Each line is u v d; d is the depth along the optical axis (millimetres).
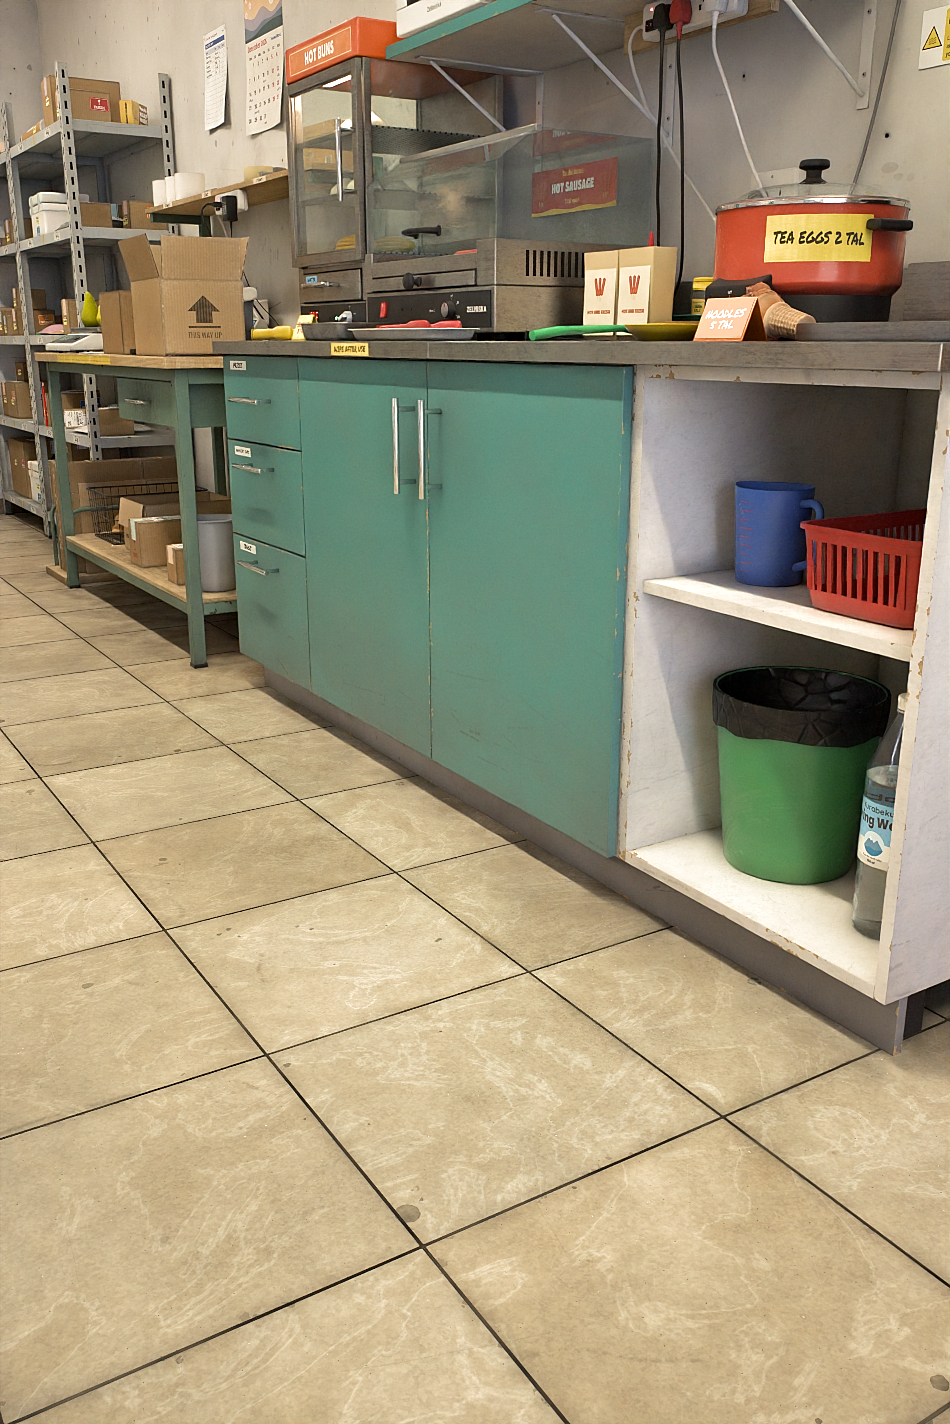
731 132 2224
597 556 1791
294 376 2590
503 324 2254
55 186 6026
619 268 2173
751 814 1753
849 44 1979
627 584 1774
